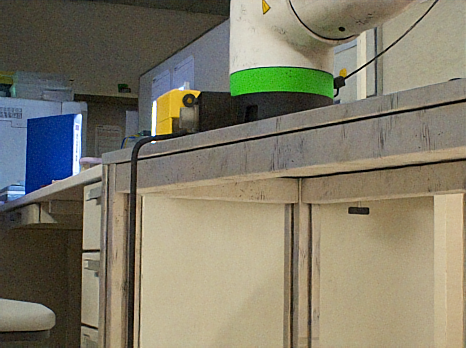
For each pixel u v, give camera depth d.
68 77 7.154
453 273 1.698
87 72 7.212
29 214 2.728
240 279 1.705
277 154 0.919
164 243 1.657
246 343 1.700
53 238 3.654
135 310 1.224
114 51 7.304
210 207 1.694
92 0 7.244
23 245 3.609
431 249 1.860
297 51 1.149
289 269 1.396
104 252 1.232
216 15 7.638
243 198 1.331
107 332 1.210
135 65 7.359
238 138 0.976
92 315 1.905
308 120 0.877
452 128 0.724
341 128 0.839
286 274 1.401
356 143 0.820
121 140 7.272
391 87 2.408
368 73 2.496
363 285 1.797
